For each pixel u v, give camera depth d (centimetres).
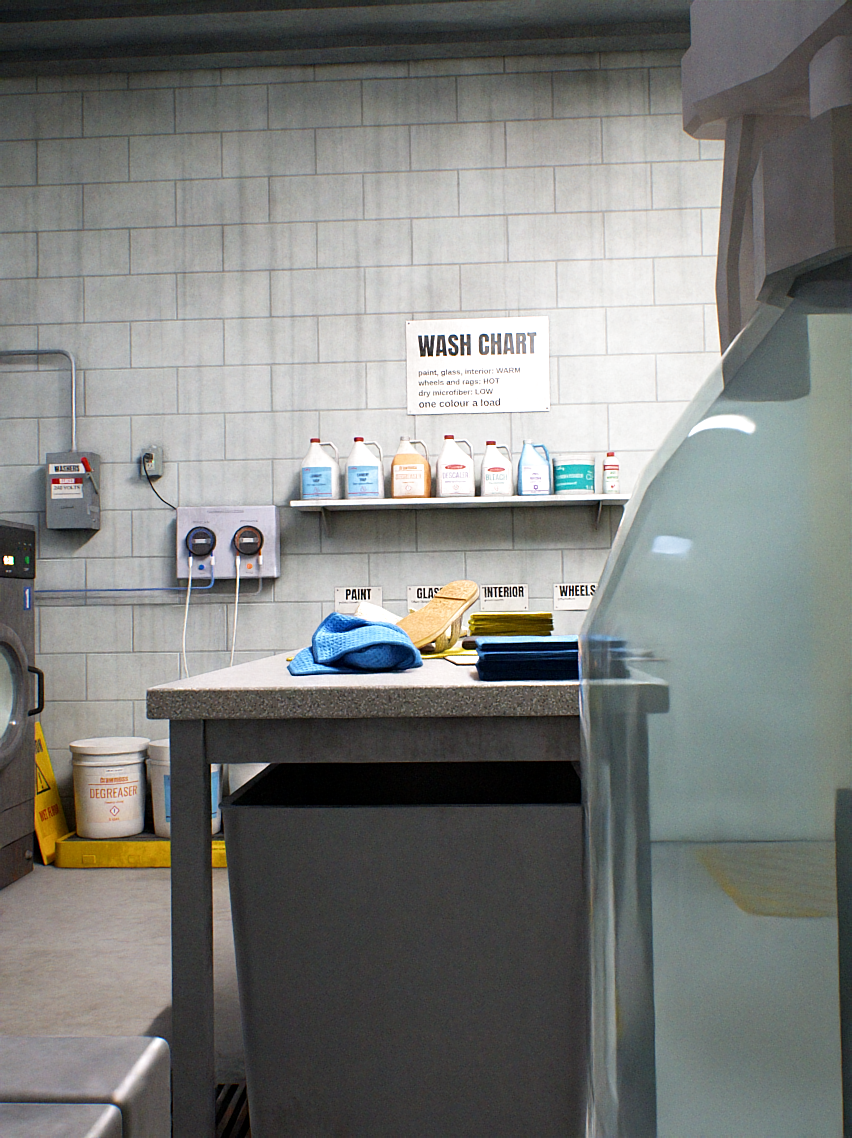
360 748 136.7
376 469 434.4
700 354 450.8
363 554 455.7
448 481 431.8
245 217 462.8
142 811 434.5
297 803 191.2
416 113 460.2
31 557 413.9
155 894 377.0
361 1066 140.3
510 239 456.4
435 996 139.4
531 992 138.8
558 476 432.3
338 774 203.9
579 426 452.5
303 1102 140.8
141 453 462.1
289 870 139.9
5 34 430.4
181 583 459.5
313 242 460.9
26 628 409.6
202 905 136.2
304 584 456.7
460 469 431.8
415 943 139.4
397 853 139.1
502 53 452.0
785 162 13.7
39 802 430.9
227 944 319.8
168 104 466.0
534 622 256.2
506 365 454.4
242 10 417.3
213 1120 138.5
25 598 409.0
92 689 460.1
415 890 139.1
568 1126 139.2
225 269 462.5
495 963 138.9
